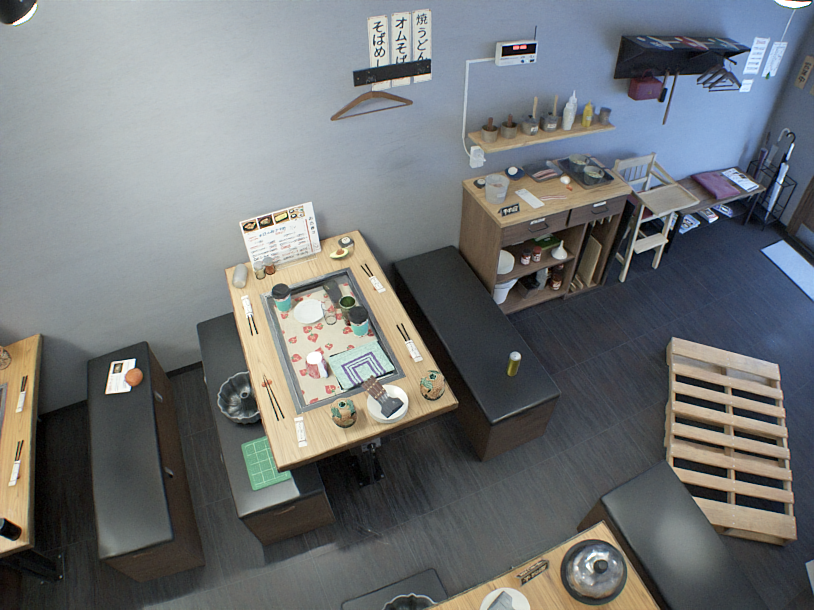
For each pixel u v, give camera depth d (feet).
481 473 8.289
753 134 12.063
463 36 7.157
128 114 5.884
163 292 8.161
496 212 8.573
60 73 5.032
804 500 7.460
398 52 6.959
